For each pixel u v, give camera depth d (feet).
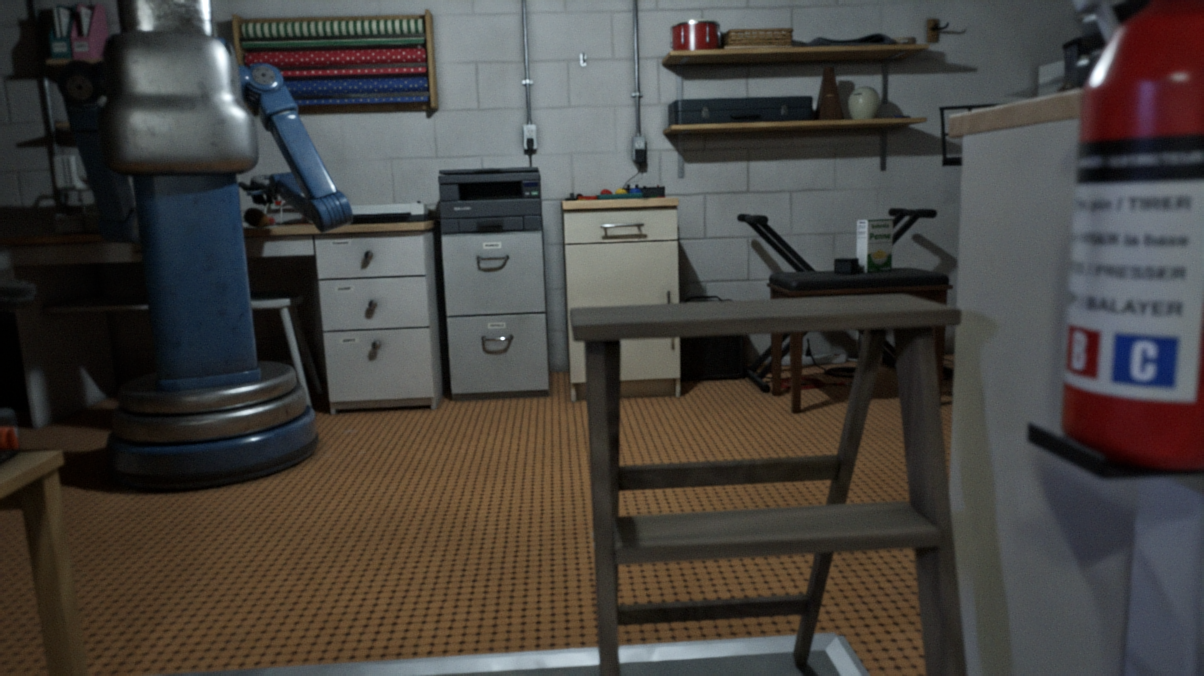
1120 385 1.821
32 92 11.697
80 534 6.955
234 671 4.806
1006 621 3.150
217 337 8.137
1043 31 12.340
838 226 12.659
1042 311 2.829
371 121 12.019
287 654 4.975
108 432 10.168
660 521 3.149
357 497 7.603
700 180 12.425
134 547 6.645
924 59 12.312
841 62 12.252
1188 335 1.739
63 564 4.166
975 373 3.303
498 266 10.811
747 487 7.508
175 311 7.952
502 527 6.789
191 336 8.036
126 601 5.726
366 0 11.741
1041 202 2.808
